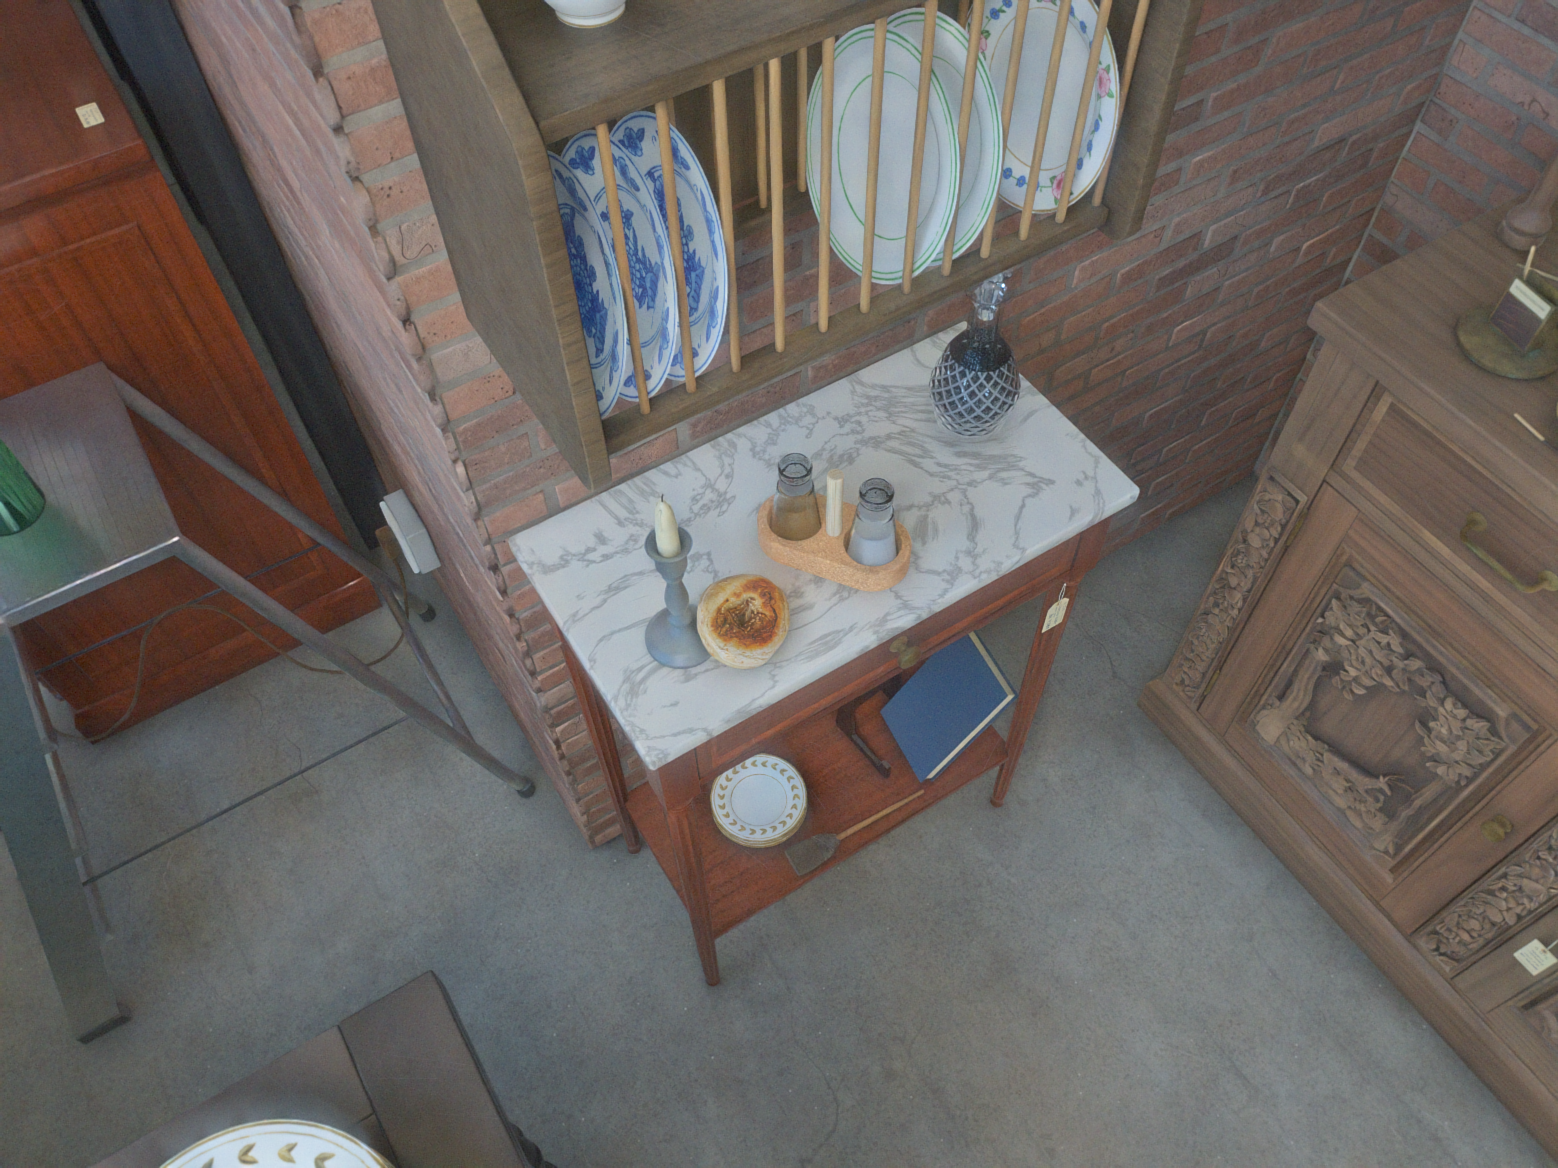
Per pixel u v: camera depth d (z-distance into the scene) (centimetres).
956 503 125.9
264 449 179.8
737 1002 176.4
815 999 176.5
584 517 125.6
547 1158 165.0
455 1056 100.8
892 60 93.2
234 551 190.5
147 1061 173.0
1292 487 148.7
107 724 200.1
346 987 178.5
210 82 150.1
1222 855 187.9
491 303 90.3
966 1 100.9
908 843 189.8
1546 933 146.7
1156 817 191.6
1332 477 142.9
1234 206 157.6
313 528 180.6
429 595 217.7
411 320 101.0
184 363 162.5
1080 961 179.0
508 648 151.5
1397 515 136.5
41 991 178.8
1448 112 164.1
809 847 168.0
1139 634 210.8
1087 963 178.8
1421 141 169.3
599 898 185.5
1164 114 95.0
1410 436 130.3
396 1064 100.5
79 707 196.0
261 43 94.3
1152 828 190.6
